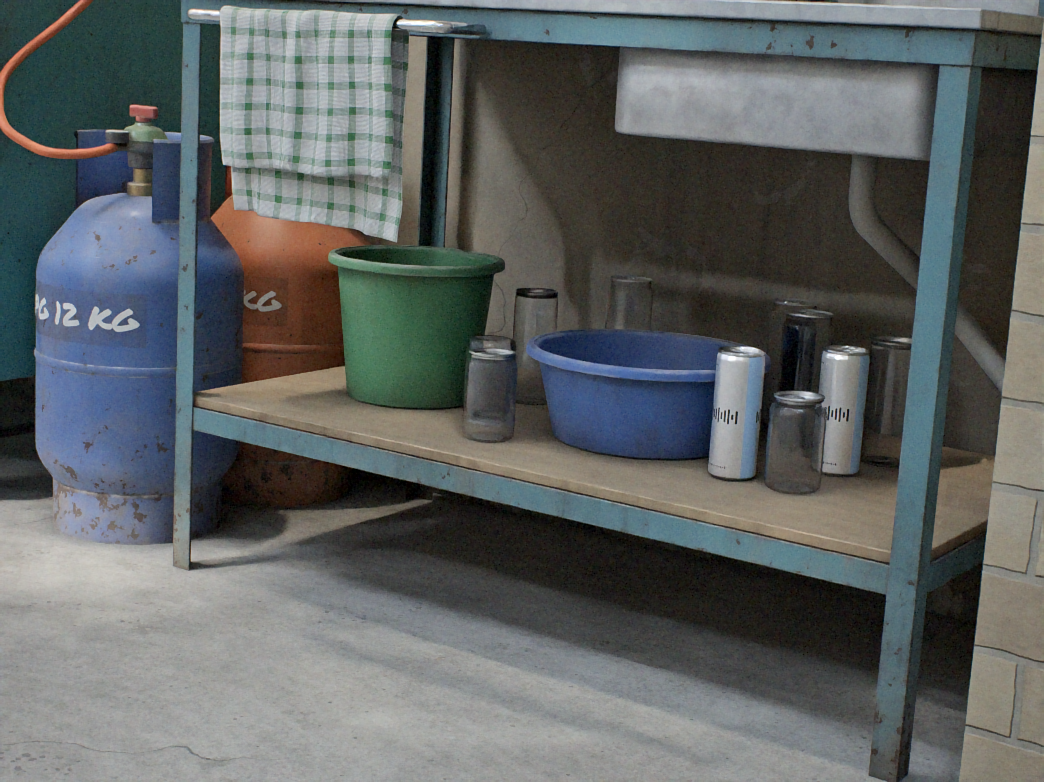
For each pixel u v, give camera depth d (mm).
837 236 2432
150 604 2265
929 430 1762
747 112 1874
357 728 1898
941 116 1714
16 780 1720
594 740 1903
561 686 2058
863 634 2310
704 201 2546
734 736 1936
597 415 2149
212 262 2489
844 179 2415
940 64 1708
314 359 2712
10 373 2637
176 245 2461
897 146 1781
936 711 2047
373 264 2311
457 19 2033
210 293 2481
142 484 2491
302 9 2167
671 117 1928
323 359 2720
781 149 2465
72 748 1803
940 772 1870
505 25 1995
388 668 2084
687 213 2565
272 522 2677
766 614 2370
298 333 2694
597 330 2377
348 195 2088
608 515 2002
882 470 2172
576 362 2125
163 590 2325
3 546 2477
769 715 2005
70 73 2642
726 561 2600
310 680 2031
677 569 2554
